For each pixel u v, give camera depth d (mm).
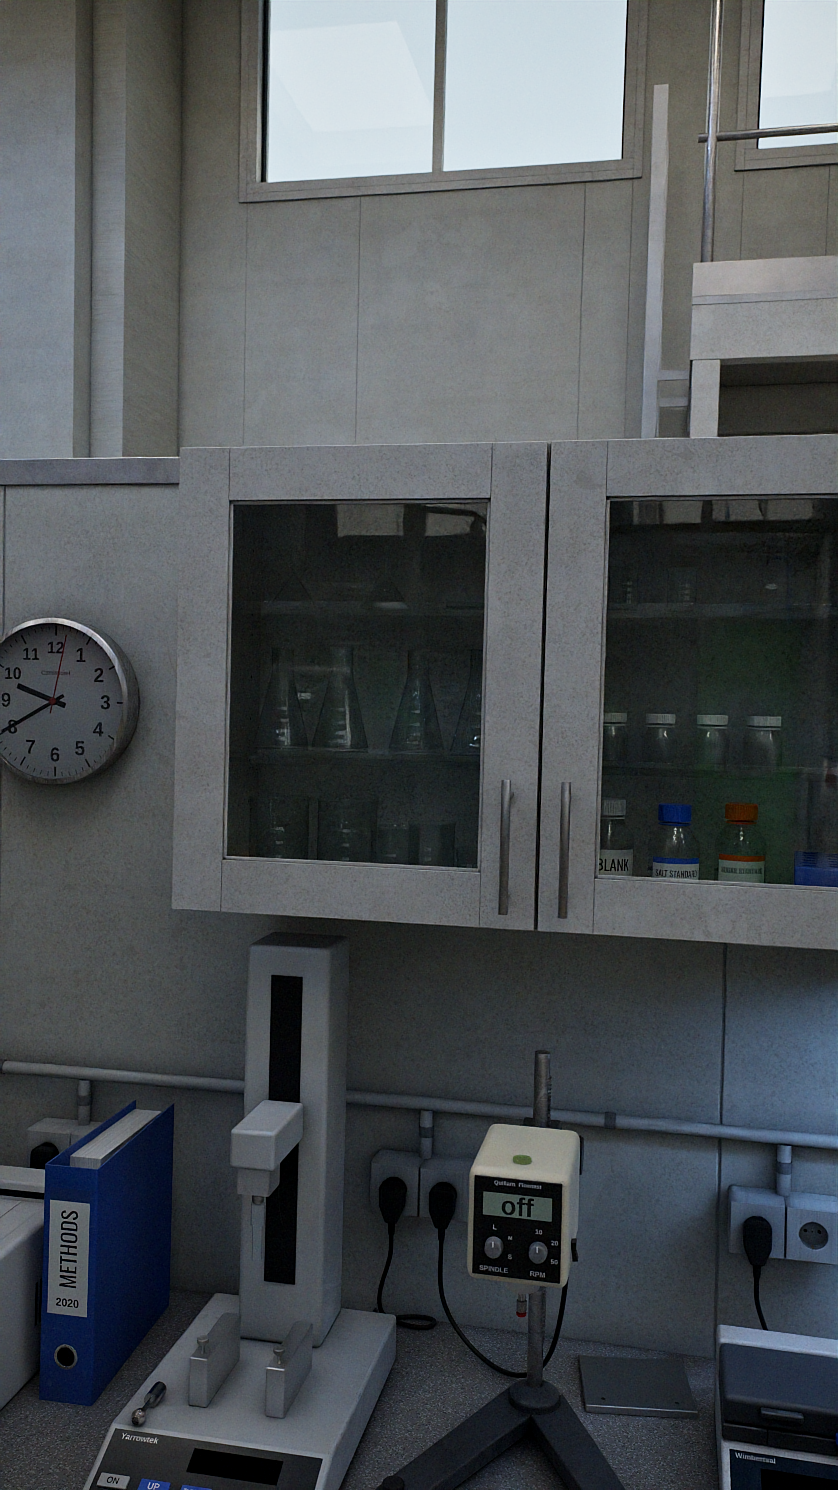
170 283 6188
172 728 2005
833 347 4490
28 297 5608
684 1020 1851
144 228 5882
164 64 6061
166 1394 1582
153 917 2019
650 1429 1664
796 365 5344
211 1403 1564
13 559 2054
